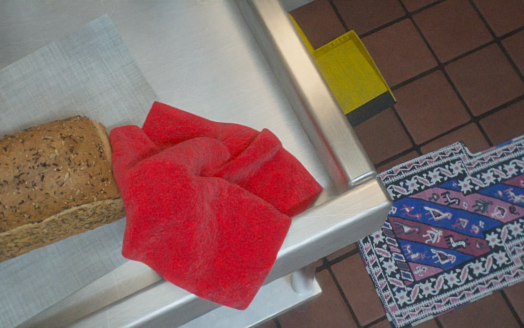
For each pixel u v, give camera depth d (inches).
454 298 68.07
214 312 58.99
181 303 32.48
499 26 77.41
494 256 69.03
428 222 70.34
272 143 35.60
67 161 32.06
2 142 32.21
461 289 68.17
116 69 39.50
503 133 73.51
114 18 40.65
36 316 35.46
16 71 39.70
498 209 70.48
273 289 59.40
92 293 35.71
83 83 39.31
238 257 32.68
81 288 35.81
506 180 71.39
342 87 75.75
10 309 35.51
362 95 75.35
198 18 40.43
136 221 31.05
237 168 35.11
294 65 35.96
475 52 76.54
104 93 39.06
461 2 78.52
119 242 36.38
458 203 70.83
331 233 33.30
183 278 31.89
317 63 76.79
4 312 35.48
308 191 36.37
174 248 31.63
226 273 32.55
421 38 77.32
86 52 39.91
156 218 31.05
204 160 34.92
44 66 39.73
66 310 35.49
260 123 38.26
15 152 31.65
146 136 35.85
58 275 35.96
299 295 59.16
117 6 40.89
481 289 68.30
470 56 76.42
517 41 76.76
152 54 39.82
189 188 31.46
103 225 36.70
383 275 68.97
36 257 36.30
